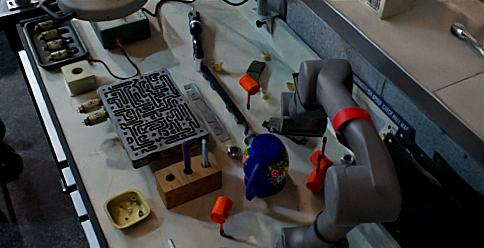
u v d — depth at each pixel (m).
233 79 1.397
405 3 0.737
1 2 1.661
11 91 2.686
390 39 0.702
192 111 1.213
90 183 1.142
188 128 1.179
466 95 0.627
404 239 0.985
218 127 1.268
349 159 1.205
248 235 1.061
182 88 1.366
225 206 0.992
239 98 1.345
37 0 1.663
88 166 1.176
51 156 2.389
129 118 1.192
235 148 1.209
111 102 1.228
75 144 1.221
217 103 1.330
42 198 2.225
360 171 0.573
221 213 0.979
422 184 0.966
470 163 0.966
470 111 0.608
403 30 0.718
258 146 1.068
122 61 1.438
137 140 1.148
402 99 1.083
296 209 1.109
